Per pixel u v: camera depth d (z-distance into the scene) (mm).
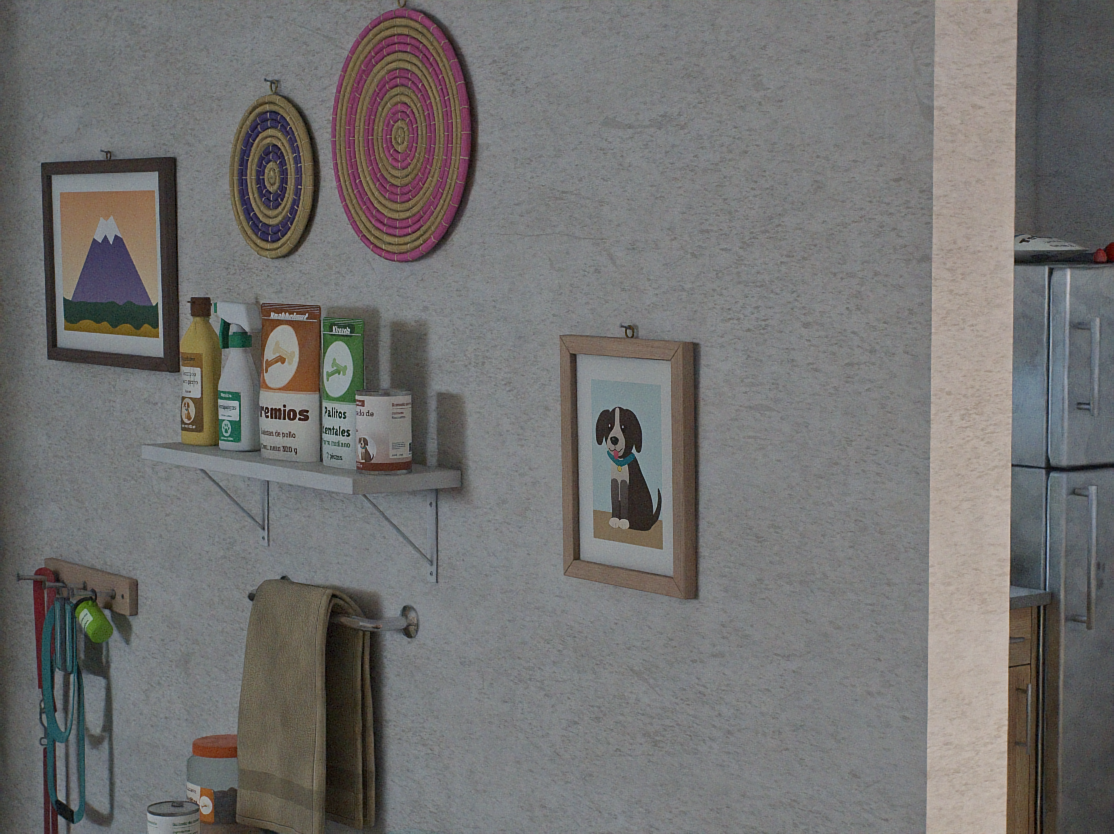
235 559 3769
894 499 2588
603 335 2985
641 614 2951
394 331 3368
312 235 3534
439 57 3216
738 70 2758
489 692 3223
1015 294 5843
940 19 2511
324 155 3496
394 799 3428
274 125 3577
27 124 4308
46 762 4265
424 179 3264
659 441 2887
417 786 3378
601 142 2969
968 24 2535
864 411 2619
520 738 3171
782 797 2758
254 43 3643
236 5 3681
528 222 3100
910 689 2583
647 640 2944
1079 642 5815
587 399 2997
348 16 3425
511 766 3190
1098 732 5876
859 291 2616
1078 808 5851
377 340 3405
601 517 2990
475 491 3227
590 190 2992
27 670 4423
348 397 3265
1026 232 6553
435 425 3297
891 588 2599
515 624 3167
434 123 3240
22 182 4337
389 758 3433
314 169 3520
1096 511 5730
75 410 4206
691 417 2842
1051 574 5794
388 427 3185
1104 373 5807
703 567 2851
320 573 3563
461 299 3231
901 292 2565
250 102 3661
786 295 2711
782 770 2756
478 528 3225
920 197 2535
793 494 2718
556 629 3094
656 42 2874
